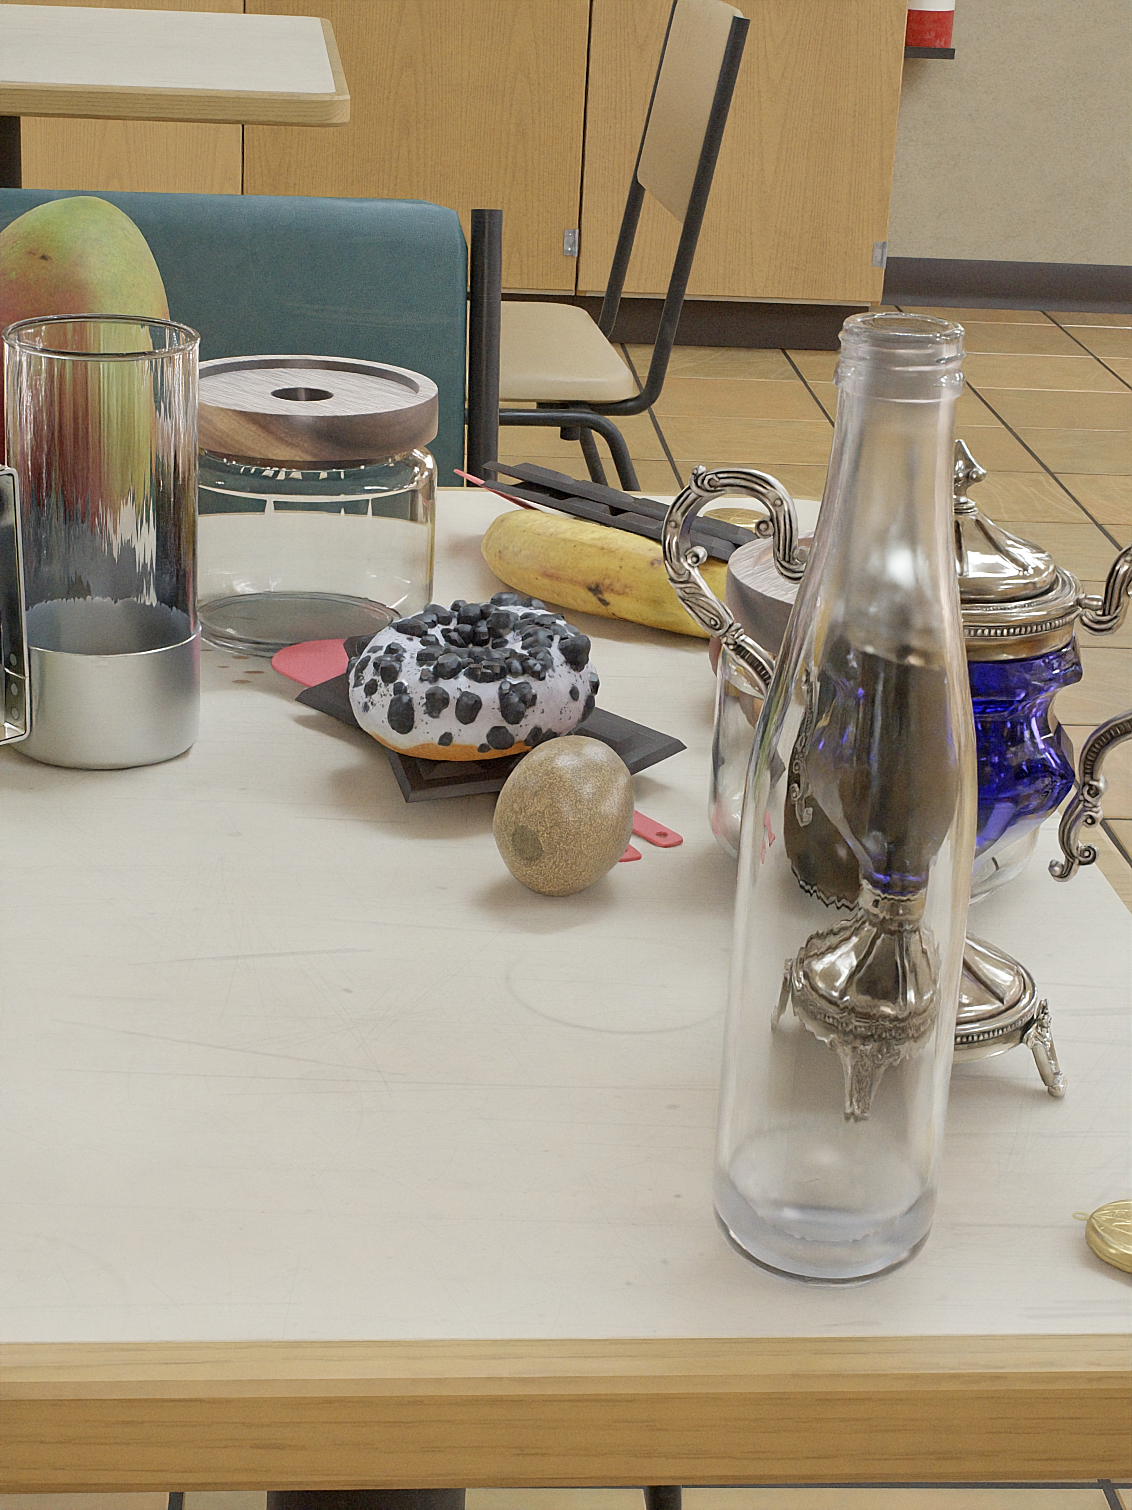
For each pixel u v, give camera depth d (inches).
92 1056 29.08
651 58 199.64
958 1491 73.26
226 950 31.75
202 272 64.18
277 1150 27.37
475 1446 24.10
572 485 45.61
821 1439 24.42
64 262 47.17
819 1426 24.37
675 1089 29.04
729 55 114.47
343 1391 23.81
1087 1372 24.50
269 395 41.71
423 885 33.82
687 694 41.09
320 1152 27.38
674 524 28.97
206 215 63.99
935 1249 26.20
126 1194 26.41
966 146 226.09
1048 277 230.10
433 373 65.41
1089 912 34.07
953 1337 24.81
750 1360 24.29
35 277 47.04
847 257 205.60
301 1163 27.15
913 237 228.37
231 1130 27.71
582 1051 29.77
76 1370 23.65
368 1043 29.69
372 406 41.37
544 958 31.98
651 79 200.15
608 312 130.95
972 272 229.52
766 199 203.71
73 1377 23.59
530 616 36.84
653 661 42.48
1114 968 32.52
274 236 64.29
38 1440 23.67
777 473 174.82
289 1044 29.58
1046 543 162.38
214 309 64.37
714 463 176.41
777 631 32.59
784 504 28.44
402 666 35.75
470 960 31.83
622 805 33.23
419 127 200.19
